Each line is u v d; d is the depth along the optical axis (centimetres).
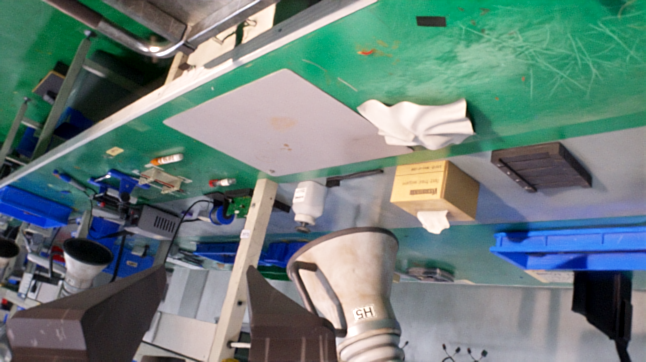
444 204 94.0
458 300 395.7
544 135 77.1
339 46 67.5
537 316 344.5
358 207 133.9
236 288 118.9
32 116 381.1
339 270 70.7
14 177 202.0
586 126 71.8
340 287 70.5
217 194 150.0
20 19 242.8
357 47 66.8
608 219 103.4
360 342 67.2
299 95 82.2
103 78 255.7
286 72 76.2
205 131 105.8
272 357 16.8
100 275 794.4
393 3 57.1
